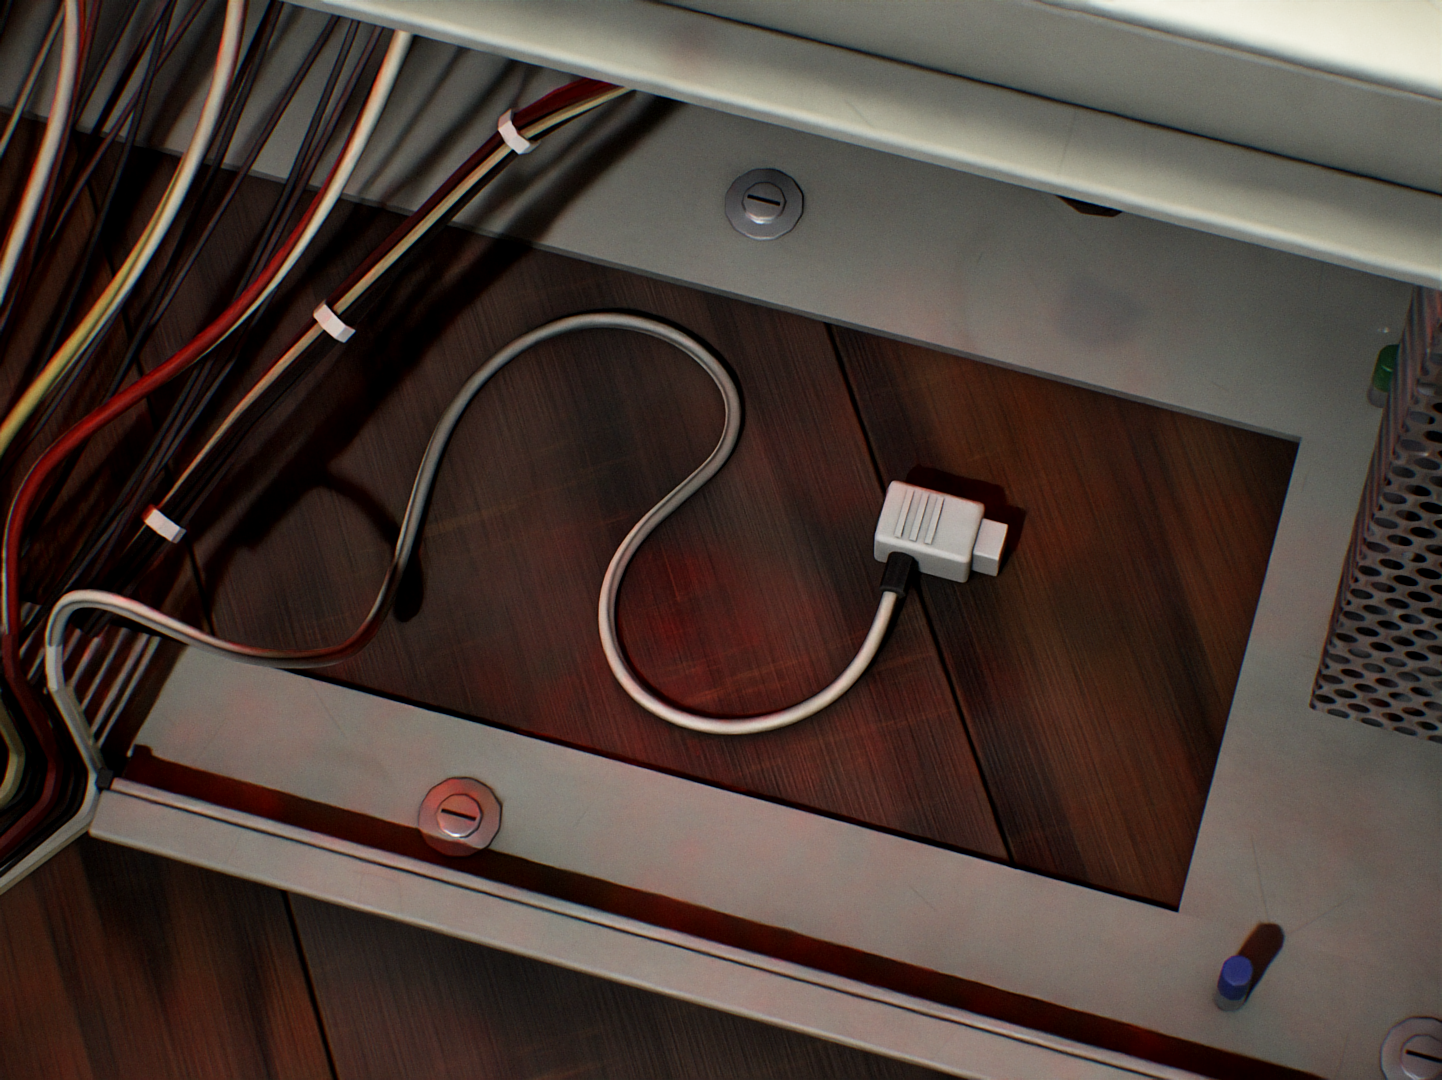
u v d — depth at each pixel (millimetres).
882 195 826
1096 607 796
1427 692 746
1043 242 821
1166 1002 764
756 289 819
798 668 793
